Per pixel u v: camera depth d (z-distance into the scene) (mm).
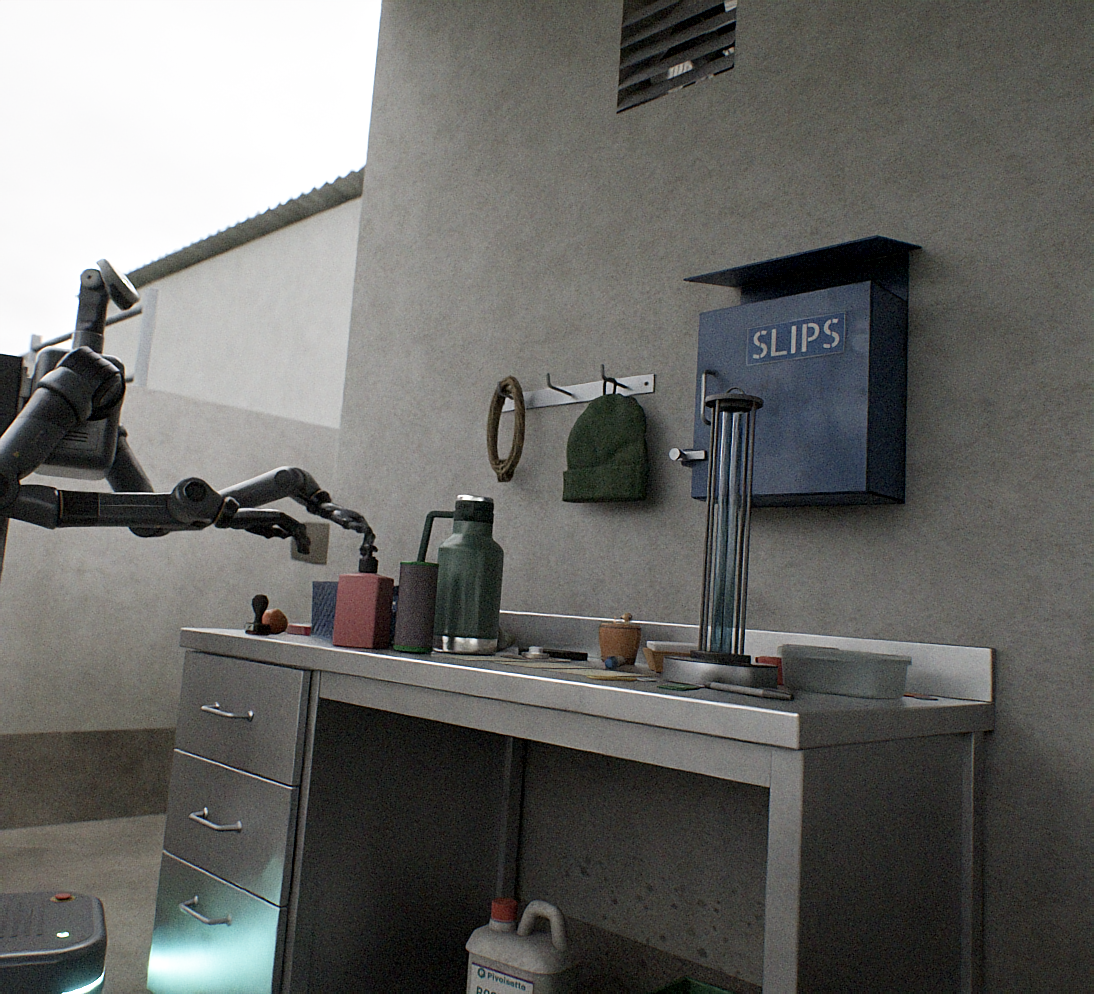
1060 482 1416
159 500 1907
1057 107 1495
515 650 2040
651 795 1833
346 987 1727
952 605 1498
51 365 1964
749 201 1873
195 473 4192
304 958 1654
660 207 2028
